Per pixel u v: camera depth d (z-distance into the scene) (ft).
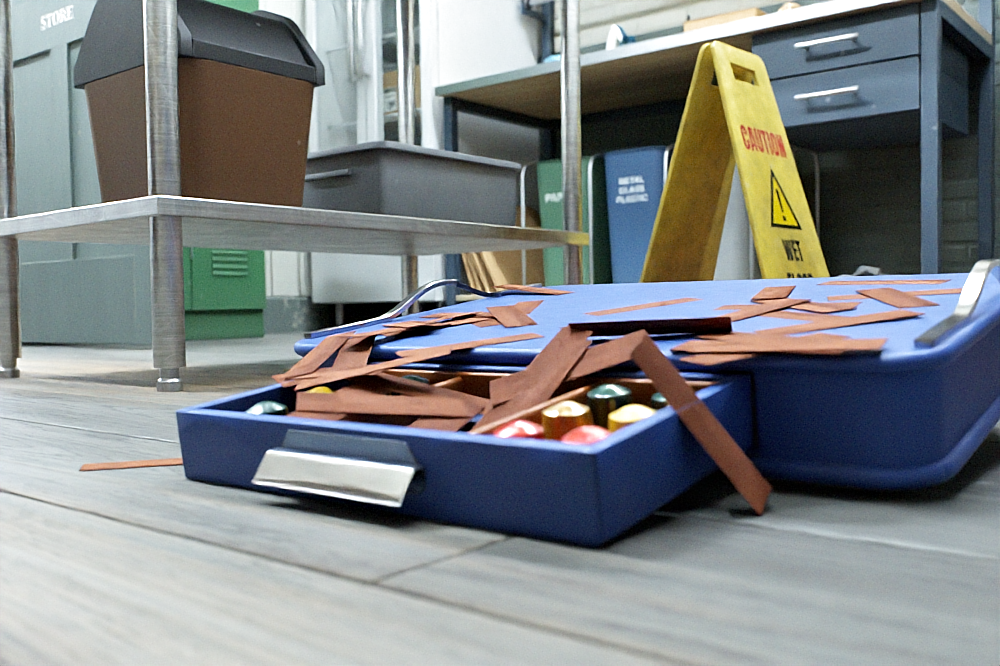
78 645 0.954
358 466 1.522
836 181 10.572
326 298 12.661
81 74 4.801
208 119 4.384
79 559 1.286
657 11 11.935
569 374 1.823
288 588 1.138
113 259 8.351
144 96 4.458
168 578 1.188
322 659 0.906
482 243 5.878
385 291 11.941
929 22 7.877
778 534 1.364
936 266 7.908
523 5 12.453
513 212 6.191
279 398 2.043
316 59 4.886
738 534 1.367
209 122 4.389
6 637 0.981
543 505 1.340
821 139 9.351
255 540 1.378
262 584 1.156
